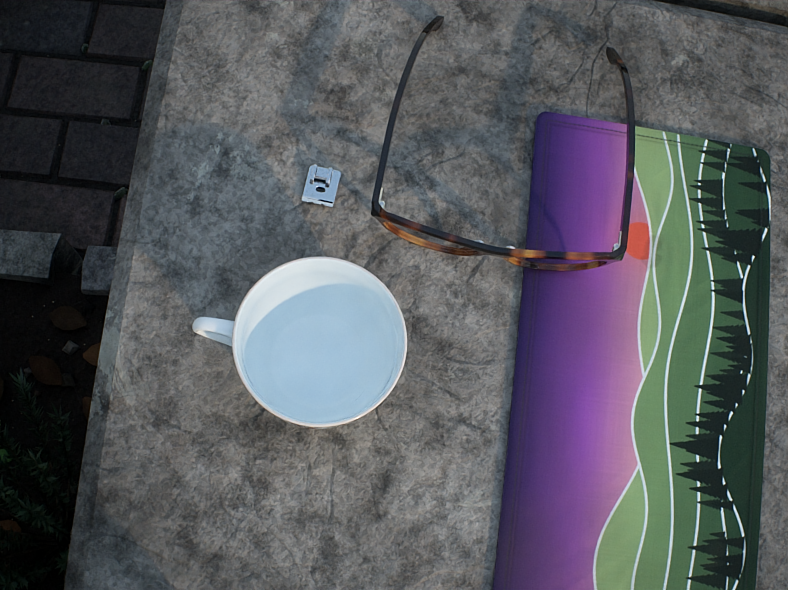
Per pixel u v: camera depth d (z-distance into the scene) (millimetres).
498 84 669
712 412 623
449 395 616
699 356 631
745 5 716
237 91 652
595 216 648
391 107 658
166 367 607
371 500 598
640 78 678
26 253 1468
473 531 598
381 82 661
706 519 607
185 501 589
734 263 648
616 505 605
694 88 680
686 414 622
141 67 1690
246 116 648
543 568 593
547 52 677
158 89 652
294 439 603
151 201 630
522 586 589
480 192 649
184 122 644
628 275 640
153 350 609
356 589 585
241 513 590
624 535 601
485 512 602
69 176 1629
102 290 1481
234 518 589
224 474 595
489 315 630
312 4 672
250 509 591
